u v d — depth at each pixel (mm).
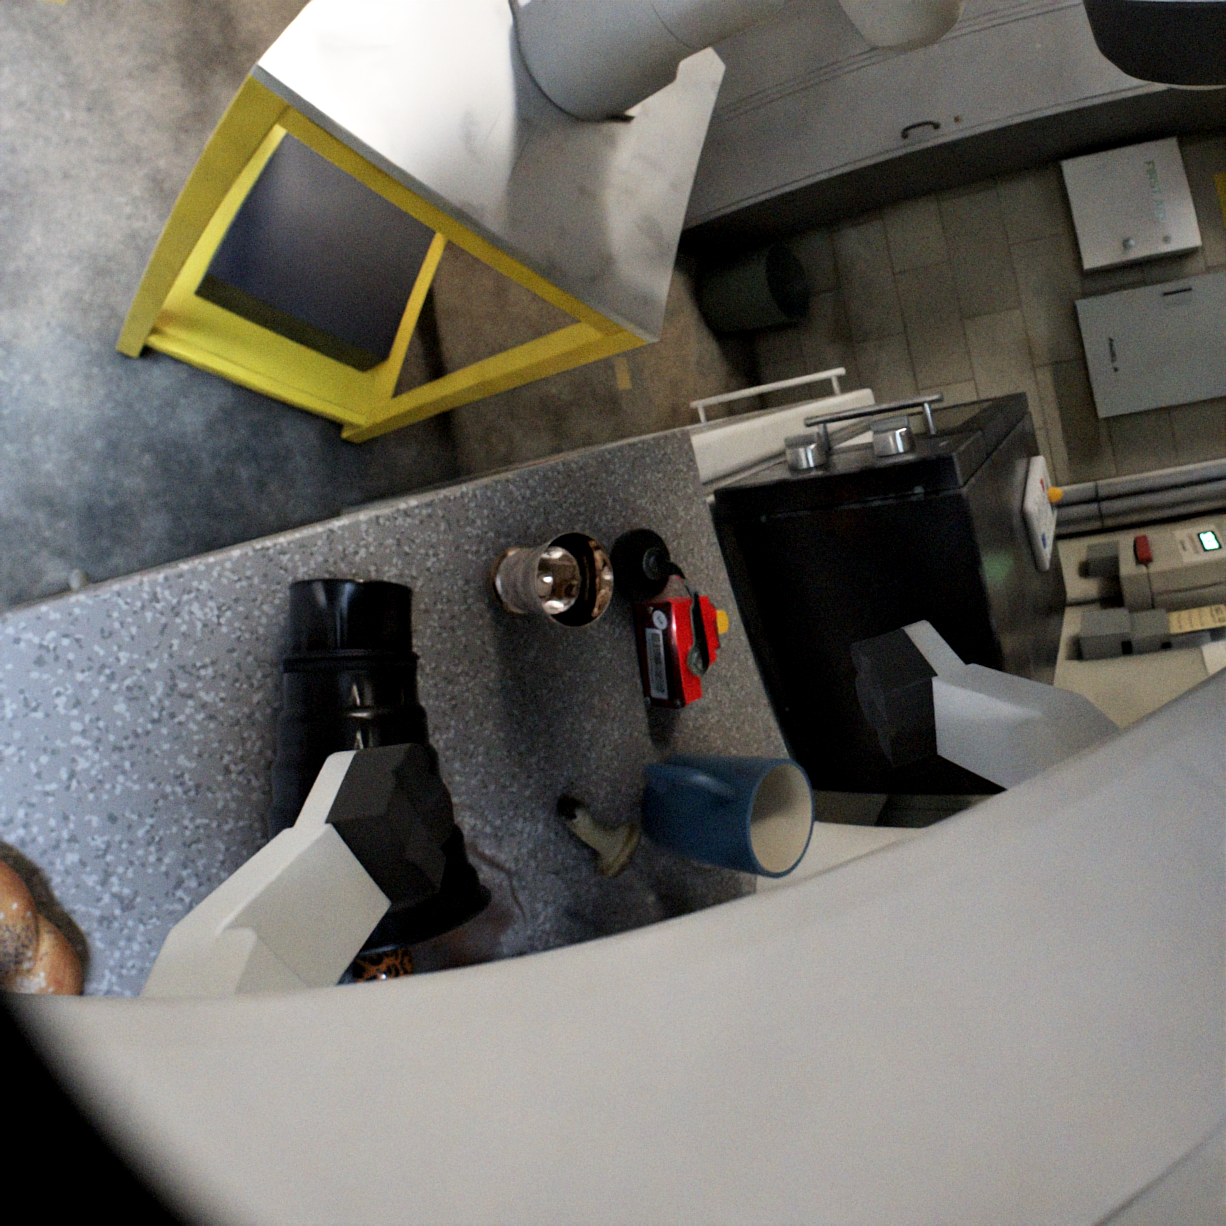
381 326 636
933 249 1916
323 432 666
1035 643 627
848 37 1471
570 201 453
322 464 656
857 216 1955
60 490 263
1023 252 1861
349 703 137
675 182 609
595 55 417
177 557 405
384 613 164
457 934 165
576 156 463
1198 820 51
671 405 1600
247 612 135
